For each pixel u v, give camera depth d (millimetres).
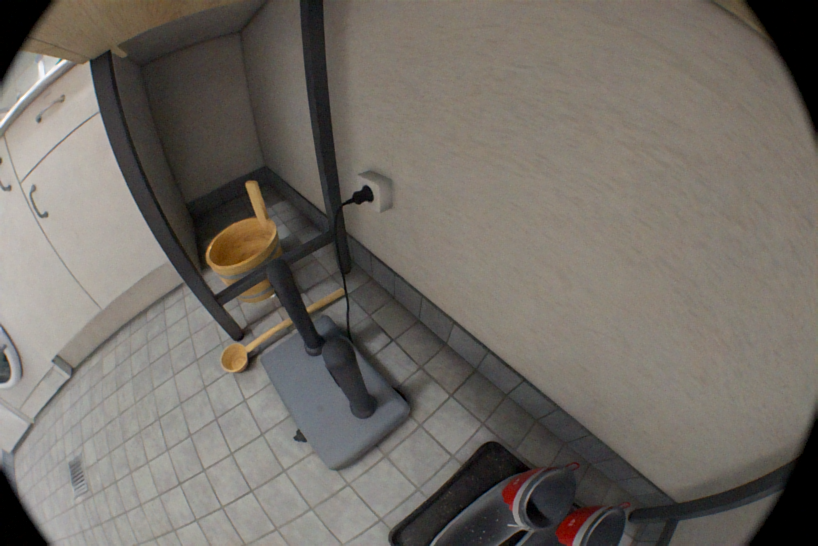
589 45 125
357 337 633
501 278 388
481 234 377
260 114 901
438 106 306
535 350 397
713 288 121
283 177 1034
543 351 382
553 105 195
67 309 319
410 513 338
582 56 138
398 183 466
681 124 97
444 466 418
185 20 285
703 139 84
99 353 476
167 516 229
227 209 1092
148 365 504
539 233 296
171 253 359
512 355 454
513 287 376
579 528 186
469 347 546
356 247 750
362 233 691
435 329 627
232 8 361
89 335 450
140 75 422
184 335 596
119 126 173
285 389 448
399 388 542
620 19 81
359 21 292
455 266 463
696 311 146
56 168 170
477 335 514
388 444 453
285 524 310
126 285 511
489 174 310
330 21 330
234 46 677
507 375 483
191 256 718
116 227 418
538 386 430
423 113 332
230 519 286
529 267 334
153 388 461
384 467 418
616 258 221
